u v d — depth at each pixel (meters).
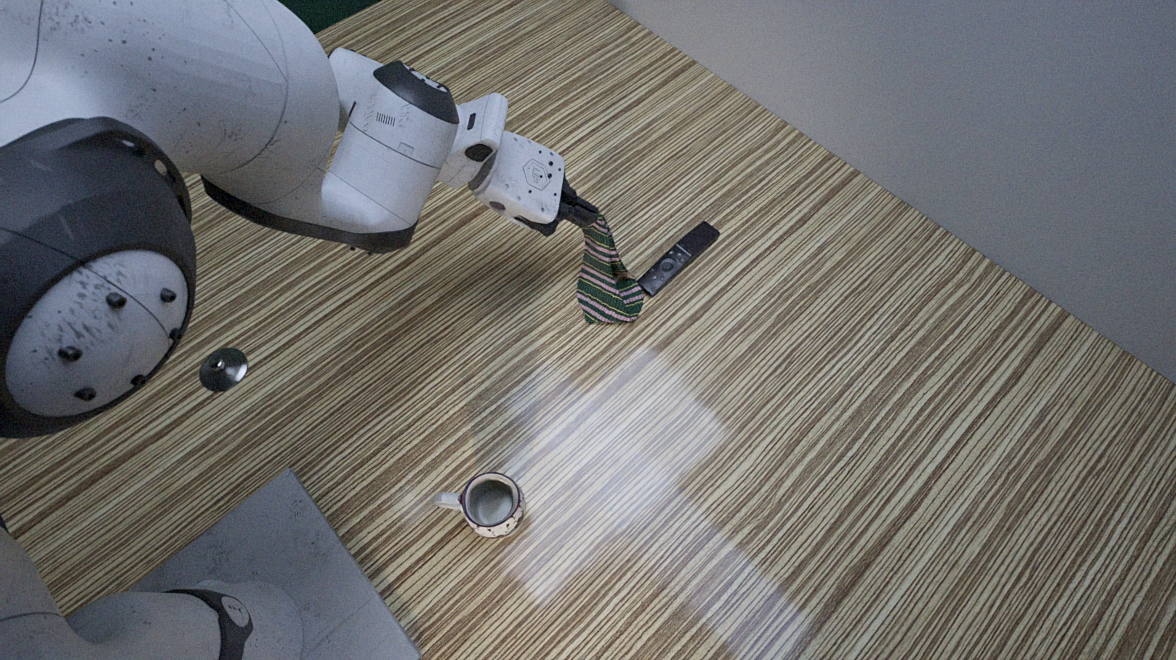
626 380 0.812
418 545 0.714
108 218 0.191
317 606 0.671
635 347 0.834
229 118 0.276
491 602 0.685
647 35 1.139
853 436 0.775
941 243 0.915
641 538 0.717
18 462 0.761
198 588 0.618
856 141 0.949
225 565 0.691
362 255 0.907
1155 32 0.599
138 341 0.207
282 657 0.622
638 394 0.802
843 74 0.892
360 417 0.788
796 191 0.963
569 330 0.847
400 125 0.514
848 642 0.666
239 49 0.269
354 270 0.894
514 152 0.690
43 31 0.207
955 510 0.732
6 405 0.181
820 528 0.722
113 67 0.222
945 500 0.737
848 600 0.685
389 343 0.838
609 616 0.678
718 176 0.977
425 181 0.556
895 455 0.763
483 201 0.695
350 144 0.527
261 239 0.921
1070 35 0.653
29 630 0.354
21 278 0.170
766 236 0.922
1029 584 0.693
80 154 0.195
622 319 0.834
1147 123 0.651
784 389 0.805
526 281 0.885
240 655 0.552
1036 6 0.660
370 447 0.769
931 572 0.699
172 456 0.764
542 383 0.810
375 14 1.169
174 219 0.221
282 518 0.716
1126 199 0.712
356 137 0.523
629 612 0.680
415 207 0.567
